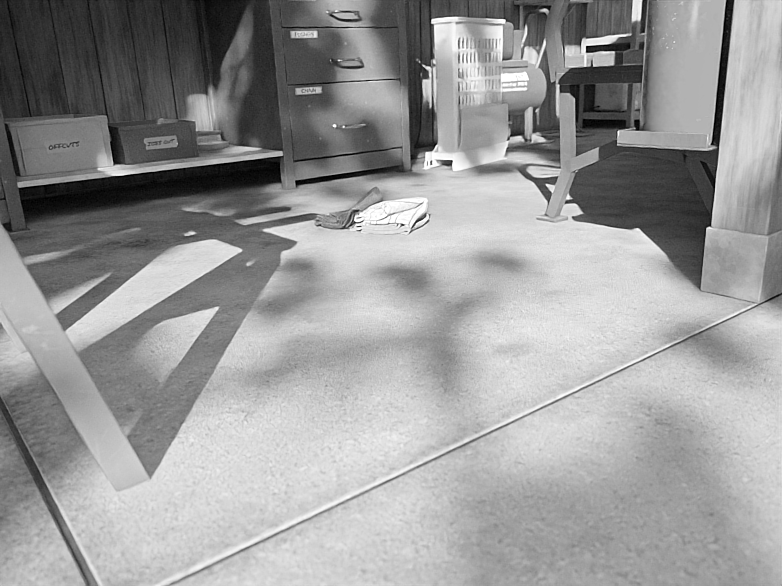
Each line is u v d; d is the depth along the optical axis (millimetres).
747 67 1109
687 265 1419
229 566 605
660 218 1852
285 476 737
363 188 2581
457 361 1007
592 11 4472
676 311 1163
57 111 2697
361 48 2698
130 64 2823
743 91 1122
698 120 1202
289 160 2615
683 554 592
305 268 1538
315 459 767
